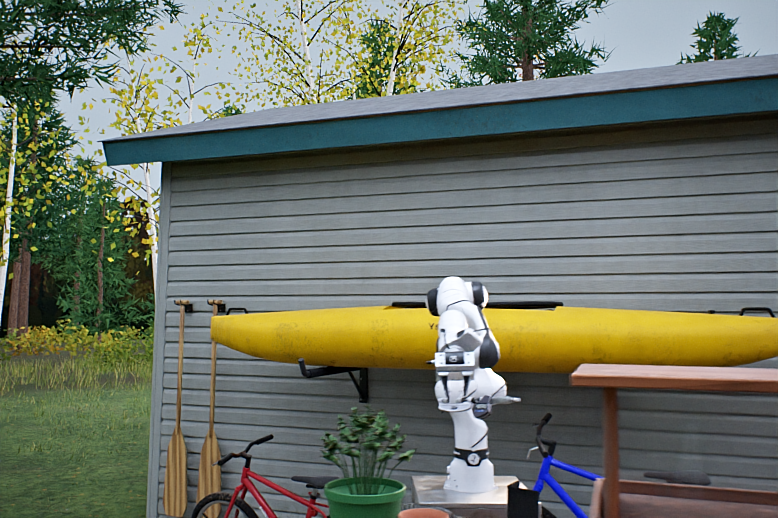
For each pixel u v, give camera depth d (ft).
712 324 9.487
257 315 12.032
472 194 12.729
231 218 14.441
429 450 12.528
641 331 9.460
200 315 14.427
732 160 11.327
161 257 14.848
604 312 9.894
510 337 9.764
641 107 10.964
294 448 13.429
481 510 6.947
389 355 10.464
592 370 3.281
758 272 11.073
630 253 11.708
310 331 10.987
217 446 13.709
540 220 12.279
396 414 12.799
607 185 11.959
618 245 11.786
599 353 9.512
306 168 13.968
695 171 11.493
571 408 11.815
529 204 12.398
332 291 13.470
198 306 14.453
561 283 12.040
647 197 11.739
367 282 13.256
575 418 11.745
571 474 11.679
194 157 13.794
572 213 12.093
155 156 14.072
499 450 12.115
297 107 19.684
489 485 7.470
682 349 9.376
